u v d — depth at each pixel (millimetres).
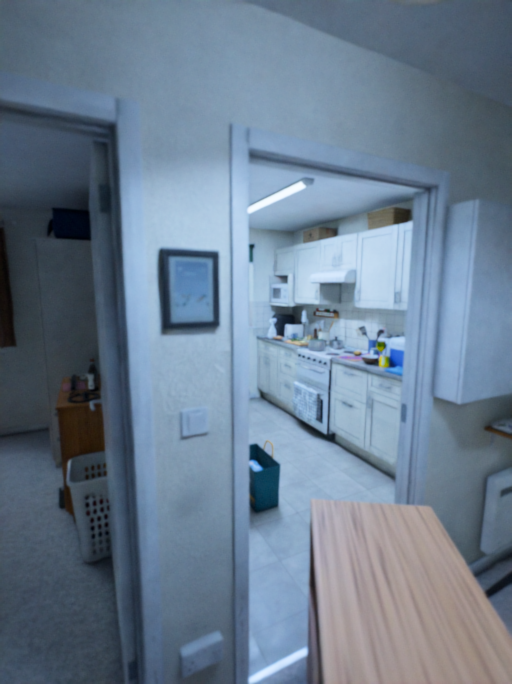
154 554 1086
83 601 1774
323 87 1144
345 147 1212
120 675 1435
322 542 1105
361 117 1225
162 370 1036
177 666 1196
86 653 1522
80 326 3019
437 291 1494
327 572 989
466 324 1412
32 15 796
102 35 860
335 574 982
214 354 1102
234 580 1240
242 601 1260
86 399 2335
